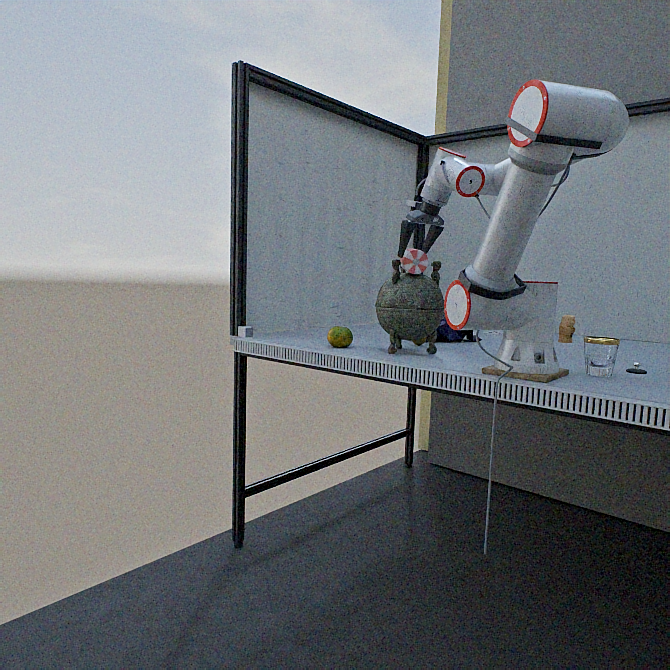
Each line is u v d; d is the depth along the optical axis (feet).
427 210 4.969
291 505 7.738
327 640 4.920
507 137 8.035
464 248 8.597
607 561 6.469
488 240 3.749
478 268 3.873
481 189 4.582
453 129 8.856
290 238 6.874
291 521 7.242
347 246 7.748
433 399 9.443
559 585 5.927
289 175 6.755
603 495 7.700
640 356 5.575
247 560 6.233
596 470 7.740
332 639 4.935
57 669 4.462
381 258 8.388
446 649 4.852
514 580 5.997
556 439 8.085
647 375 4.440
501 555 6.530
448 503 7.979
